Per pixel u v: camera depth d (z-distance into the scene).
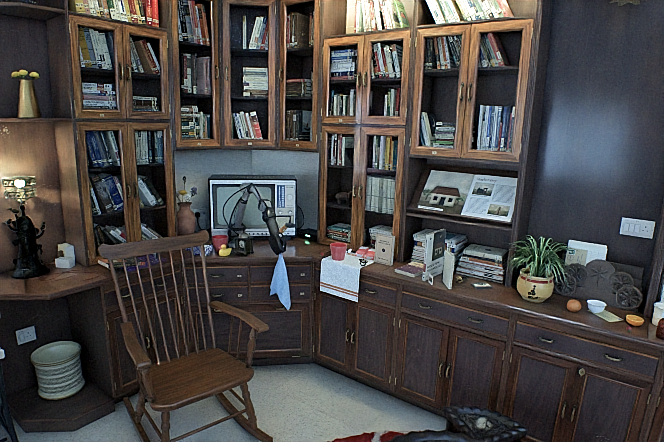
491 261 2.444
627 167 2.131
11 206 2.307
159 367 2.262
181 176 3.195
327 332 2.890
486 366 2.256
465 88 2.309
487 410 1.930
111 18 2.368
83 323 2.533
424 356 2.473
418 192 2.695
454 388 2.391
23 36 2.216
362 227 2.862
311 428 2.412
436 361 2.432
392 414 2.551
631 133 2.095
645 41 1.991
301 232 3.244
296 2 2.873
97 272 2.382
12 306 2.382
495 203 2.402
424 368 2.486
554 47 2.236
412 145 2.551
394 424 2.463
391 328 2.568
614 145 2.149
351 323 2.744
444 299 2.337
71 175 2.383
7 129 2.232
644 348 1.798
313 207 3.426
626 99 2.083
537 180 2.404
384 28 2.588
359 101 2.714
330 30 2.838
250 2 2.936
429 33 2.373
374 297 2.604
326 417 2.511
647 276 2.153
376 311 2.614
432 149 2.480
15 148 2.279
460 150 2.385
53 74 2.331
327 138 2.914
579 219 2.307
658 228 2.054
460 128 2.363
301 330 2.951
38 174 2.396
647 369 1.797
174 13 2.650
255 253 2.832
